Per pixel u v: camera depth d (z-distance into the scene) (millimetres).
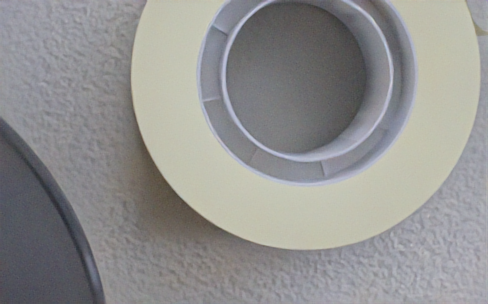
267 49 205
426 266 210
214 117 195
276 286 208
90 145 203
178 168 185
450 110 189
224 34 194
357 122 202
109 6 202
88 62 202
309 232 188
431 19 188
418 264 210
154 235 205
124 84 203
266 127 206
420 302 210
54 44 202
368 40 197
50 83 202
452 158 190
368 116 196
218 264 206
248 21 205
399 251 209
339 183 188
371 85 202
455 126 189
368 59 203
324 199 188
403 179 189
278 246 188
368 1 196
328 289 209
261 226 187
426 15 188
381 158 189
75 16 202
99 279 165
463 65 189
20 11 201
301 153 202
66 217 163
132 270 205
